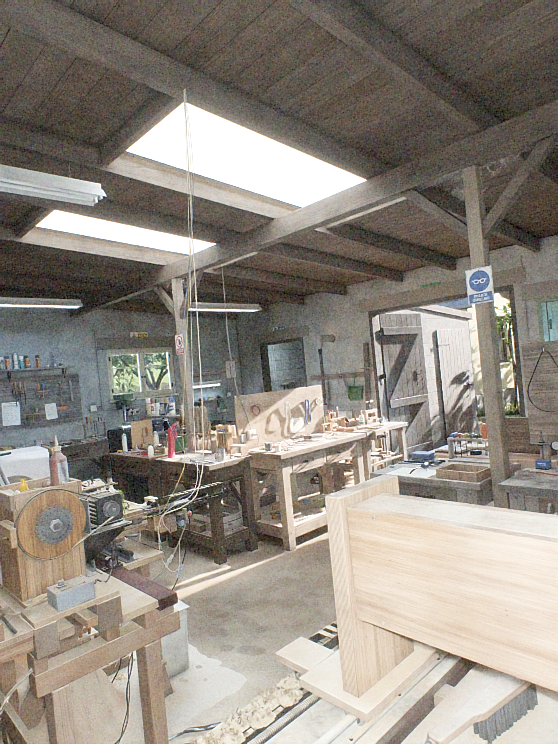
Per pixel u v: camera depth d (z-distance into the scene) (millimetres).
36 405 6696
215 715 2331
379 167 3358
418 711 1024
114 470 5875
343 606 889
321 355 7335
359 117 2831
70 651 1652
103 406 7362
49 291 6785
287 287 7271
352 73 2435
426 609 784
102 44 2032
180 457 4732
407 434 7332
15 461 4051
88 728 2205
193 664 2766
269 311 8524
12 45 2135
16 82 2379
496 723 899
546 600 653
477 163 2796
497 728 899
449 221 2949
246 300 8116
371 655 911
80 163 2921
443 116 2863
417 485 3121
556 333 5672
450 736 831
